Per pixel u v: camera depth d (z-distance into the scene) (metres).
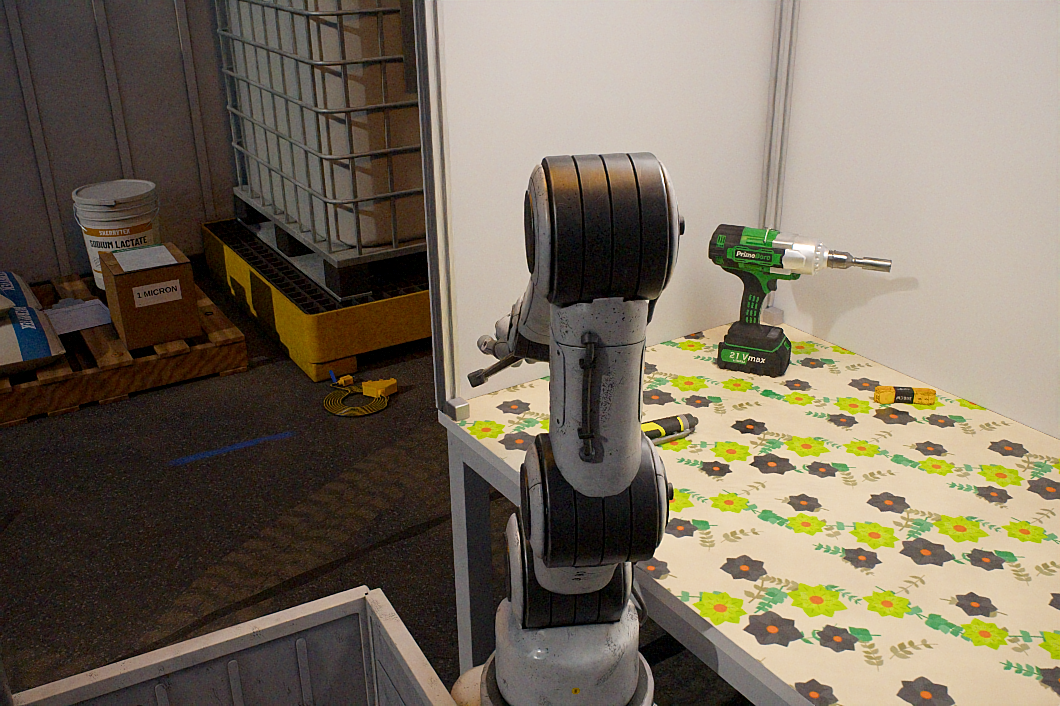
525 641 1.098
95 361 3.407
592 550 0.854
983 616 1.199
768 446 1.575
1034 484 1.463
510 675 1.119
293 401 3.382
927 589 1.247
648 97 1.730
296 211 3.716
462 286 1.653
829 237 1.874
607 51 1.653
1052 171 1.490
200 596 2.440
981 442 1.576
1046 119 1.479
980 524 1.373
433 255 1.591
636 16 1.661
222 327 3.621
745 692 1.186
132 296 3.387
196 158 4.323
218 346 3.527
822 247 1.703
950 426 1.625
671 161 1.805
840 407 1.690
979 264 1.626
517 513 1.120
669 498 0.899
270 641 1.289
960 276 1.661
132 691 1.222
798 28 1.821
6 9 3.771
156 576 2.515
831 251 1.704
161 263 3.419
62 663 2.232
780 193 1.939
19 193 4.014
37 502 2.834
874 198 1.768
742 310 1.801
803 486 1.467
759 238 1.728
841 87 1.772
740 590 1.251
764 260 1.725
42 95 3.940
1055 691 1.086
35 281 4.156
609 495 0.841
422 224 3.593
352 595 1.331
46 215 4.093
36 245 4.111
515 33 1.551
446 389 1.667
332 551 2.601
